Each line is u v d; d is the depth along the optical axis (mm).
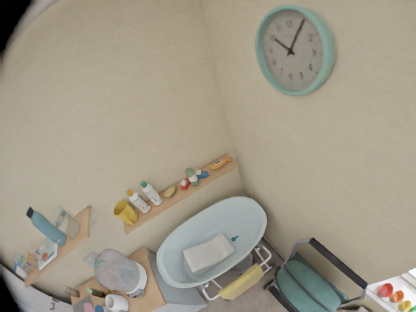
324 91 351
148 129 660
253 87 564
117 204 677
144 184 693
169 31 483
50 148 328
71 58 259
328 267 816
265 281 1413
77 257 559
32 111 196
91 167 524
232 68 600
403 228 314
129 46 415
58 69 234
